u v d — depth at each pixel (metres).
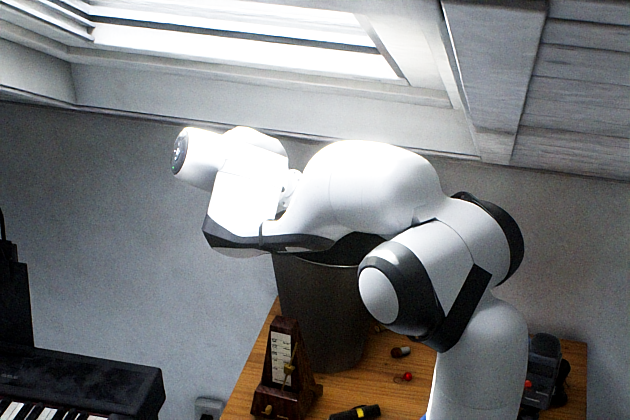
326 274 1.729
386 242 1.004
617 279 1.943
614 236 1.878
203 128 1.879
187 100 1.660
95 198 2.086
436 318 0.989
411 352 1.991
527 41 0.480
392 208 1.020
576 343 2.037
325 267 1.717
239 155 1.256
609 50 0.525
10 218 2.176
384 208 1.023
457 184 1.874
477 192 1.877
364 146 1.067
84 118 1.953
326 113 1.621
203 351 2.332
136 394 1.778
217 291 2.192
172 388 2.445
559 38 0.499
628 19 0.433
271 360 1.759
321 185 1.088
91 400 1.760
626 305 1.981
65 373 1.817
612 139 1.008
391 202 1.017
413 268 0.972
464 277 1.003
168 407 2.497
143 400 1.771
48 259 2.236
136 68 1.606
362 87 1.471
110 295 2.271
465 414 1.059
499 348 1.000
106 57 1.528
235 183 1.259
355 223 1.076
